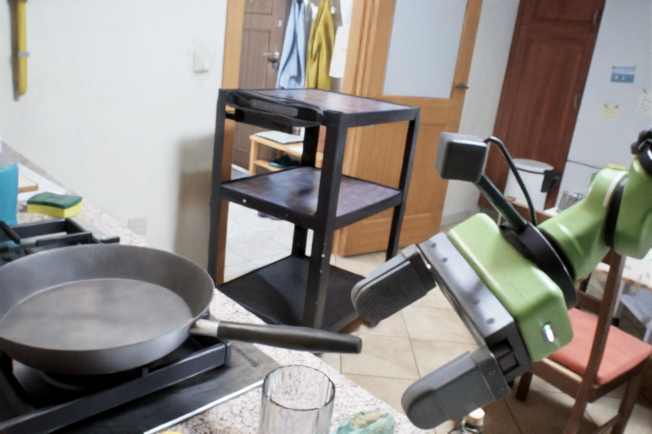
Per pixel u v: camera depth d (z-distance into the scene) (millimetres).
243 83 4960
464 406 318
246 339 550
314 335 526
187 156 2410
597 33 3759
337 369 2229
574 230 340
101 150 2116
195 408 569
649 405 2237
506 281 326
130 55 2086
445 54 3357
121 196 2236
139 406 560
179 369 592
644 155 323
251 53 4825
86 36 1946
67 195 1091
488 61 4045
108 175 2168
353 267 3256
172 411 560
